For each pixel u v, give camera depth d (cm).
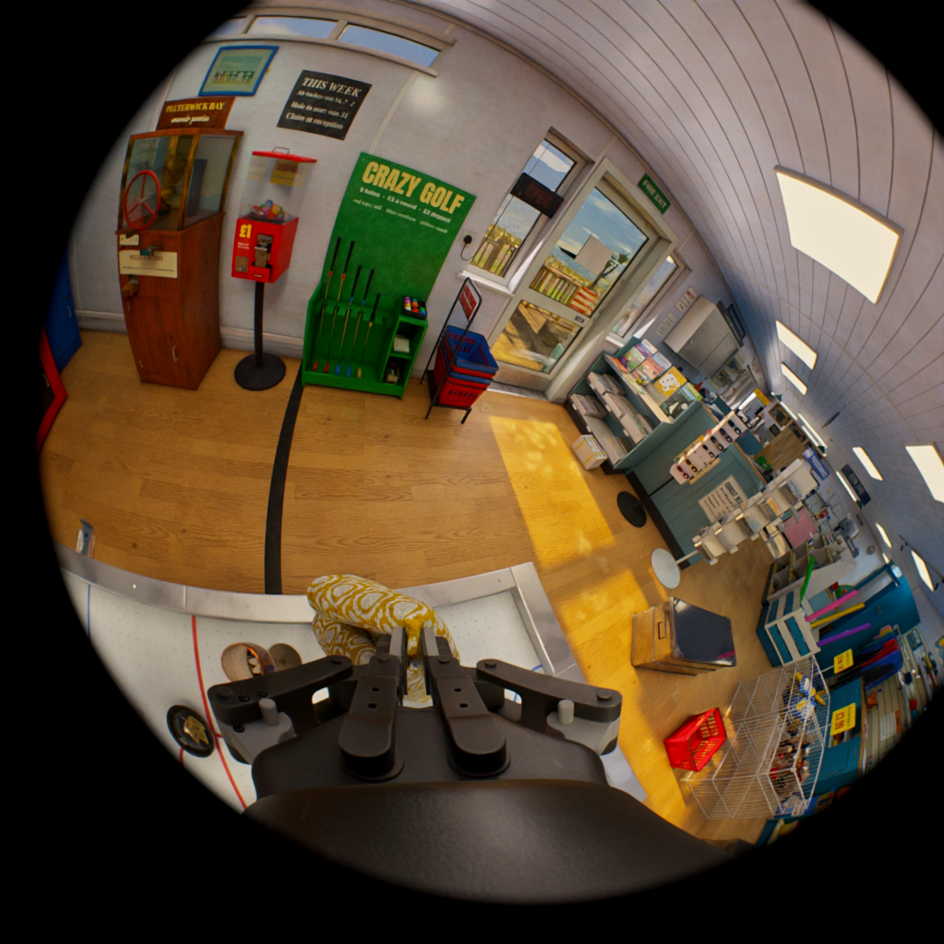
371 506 122.4
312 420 132.8
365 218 113.7
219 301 95.8
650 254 214.5
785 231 91.7
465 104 85.7
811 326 152.3
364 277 138.5
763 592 255.8
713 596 203.5
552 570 152.0
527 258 179.1
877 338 74.8
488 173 121.7
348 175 92.4
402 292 156.8
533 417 263.9
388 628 11.8
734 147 66.1
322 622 18.5
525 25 42.8
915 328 39.7
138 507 35.1
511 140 109.6
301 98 46.4
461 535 139.7
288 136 59.0
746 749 68.1
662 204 167.1
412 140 92.5
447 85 73.9
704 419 219.5
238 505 77.7
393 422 168.7
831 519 505.1
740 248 157.4
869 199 27.6
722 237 166.1
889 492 156.9
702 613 134.3
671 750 70.2
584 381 294.7
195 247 53.5
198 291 69.3
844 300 86.7
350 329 158.1
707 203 135.0
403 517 128.6
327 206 99.1
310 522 97.4
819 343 159.3
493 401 247.4
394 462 148.8
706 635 120.4
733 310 308.3
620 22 28.4
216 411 92.3
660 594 176.8
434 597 45.3
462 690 5.6
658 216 174.2
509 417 243.1
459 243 149.1
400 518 127.3
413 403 191.1
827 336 136.2
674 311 268.6
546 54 62.9
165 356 63.4
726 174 89.9
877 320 66.6
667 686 113.5
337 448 132.1
